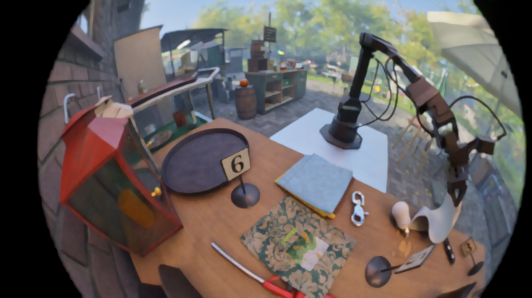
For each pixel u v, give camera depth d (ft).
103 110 0.405
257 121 8.293
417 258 0.296
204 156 1.276
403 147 6.945
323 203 0.871
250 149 1.425
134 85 2.927
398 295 0.332
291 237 0.761
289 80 9.868
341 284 0.507
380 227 0.766
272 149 1.437
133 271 0.358
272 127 7.736
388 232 0.722
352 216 0.827
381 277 0.465
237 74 26.796
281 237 0.760
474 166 4.473
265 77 7.302
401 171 5.249
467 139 6.218
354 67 23.401
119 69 2.000
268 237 0.756
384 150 1.736
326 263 0.620
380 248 0.642
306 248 0.704
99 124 0.248
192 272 0.508
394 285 0.403
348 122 1.741
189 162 1.197
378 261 0.558
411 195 4.099
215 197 0.958
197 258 0.587
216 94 12.352
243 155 0.776
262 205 0.939
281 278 0.562
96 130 0.213
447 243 0.425
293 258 0.652
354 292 0.450
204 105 10.898
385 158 1.590
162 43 6.359
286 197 0.991
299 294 0.450
